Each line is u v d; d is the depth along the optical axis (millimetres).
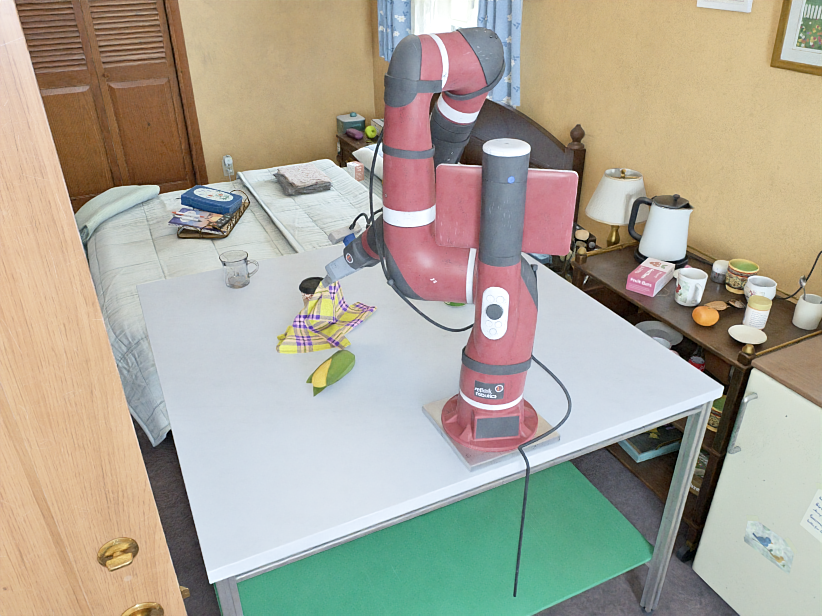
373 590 1826
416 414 1502
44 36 3775
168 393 1582
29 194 646
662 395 1551
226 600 1204
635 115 2545
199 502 1279
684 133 2355
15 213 647
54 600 876
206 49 4146
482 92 1297
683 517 2117
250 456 1389
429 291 1350
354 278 2088
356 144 4196
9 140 618
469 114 1348
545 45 2929
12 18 578
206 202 3119
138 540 891
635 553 1922
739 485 1828
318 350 1732
